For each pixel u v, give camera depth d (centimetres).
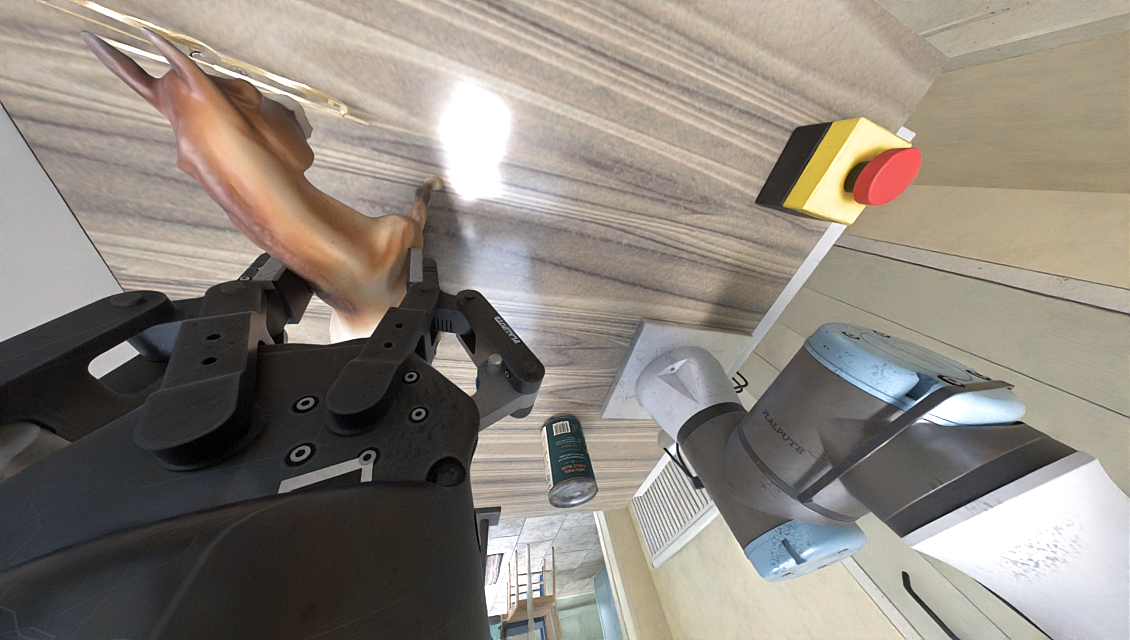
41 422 5.4
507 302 27.3
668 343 32.9
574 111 19.7
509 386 9.0
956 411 12.7
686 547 121.1
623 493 57.5
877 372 14.4
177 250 19.8
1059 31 22.8
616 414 38.9
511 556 283.3
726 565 101.8
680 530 118.9
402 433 6.3
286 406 6.1
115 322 6.4
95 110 15.4
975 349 55.7
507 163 20.7
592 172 22.2
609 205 23.9
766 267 31.0
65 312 17.8
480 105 18.6
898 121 24.5
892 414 14.1
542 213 23.2
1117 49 22.8
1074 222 47.5
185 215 18.8
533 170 21.3
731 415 26.5
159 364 7.6
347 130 18.0
